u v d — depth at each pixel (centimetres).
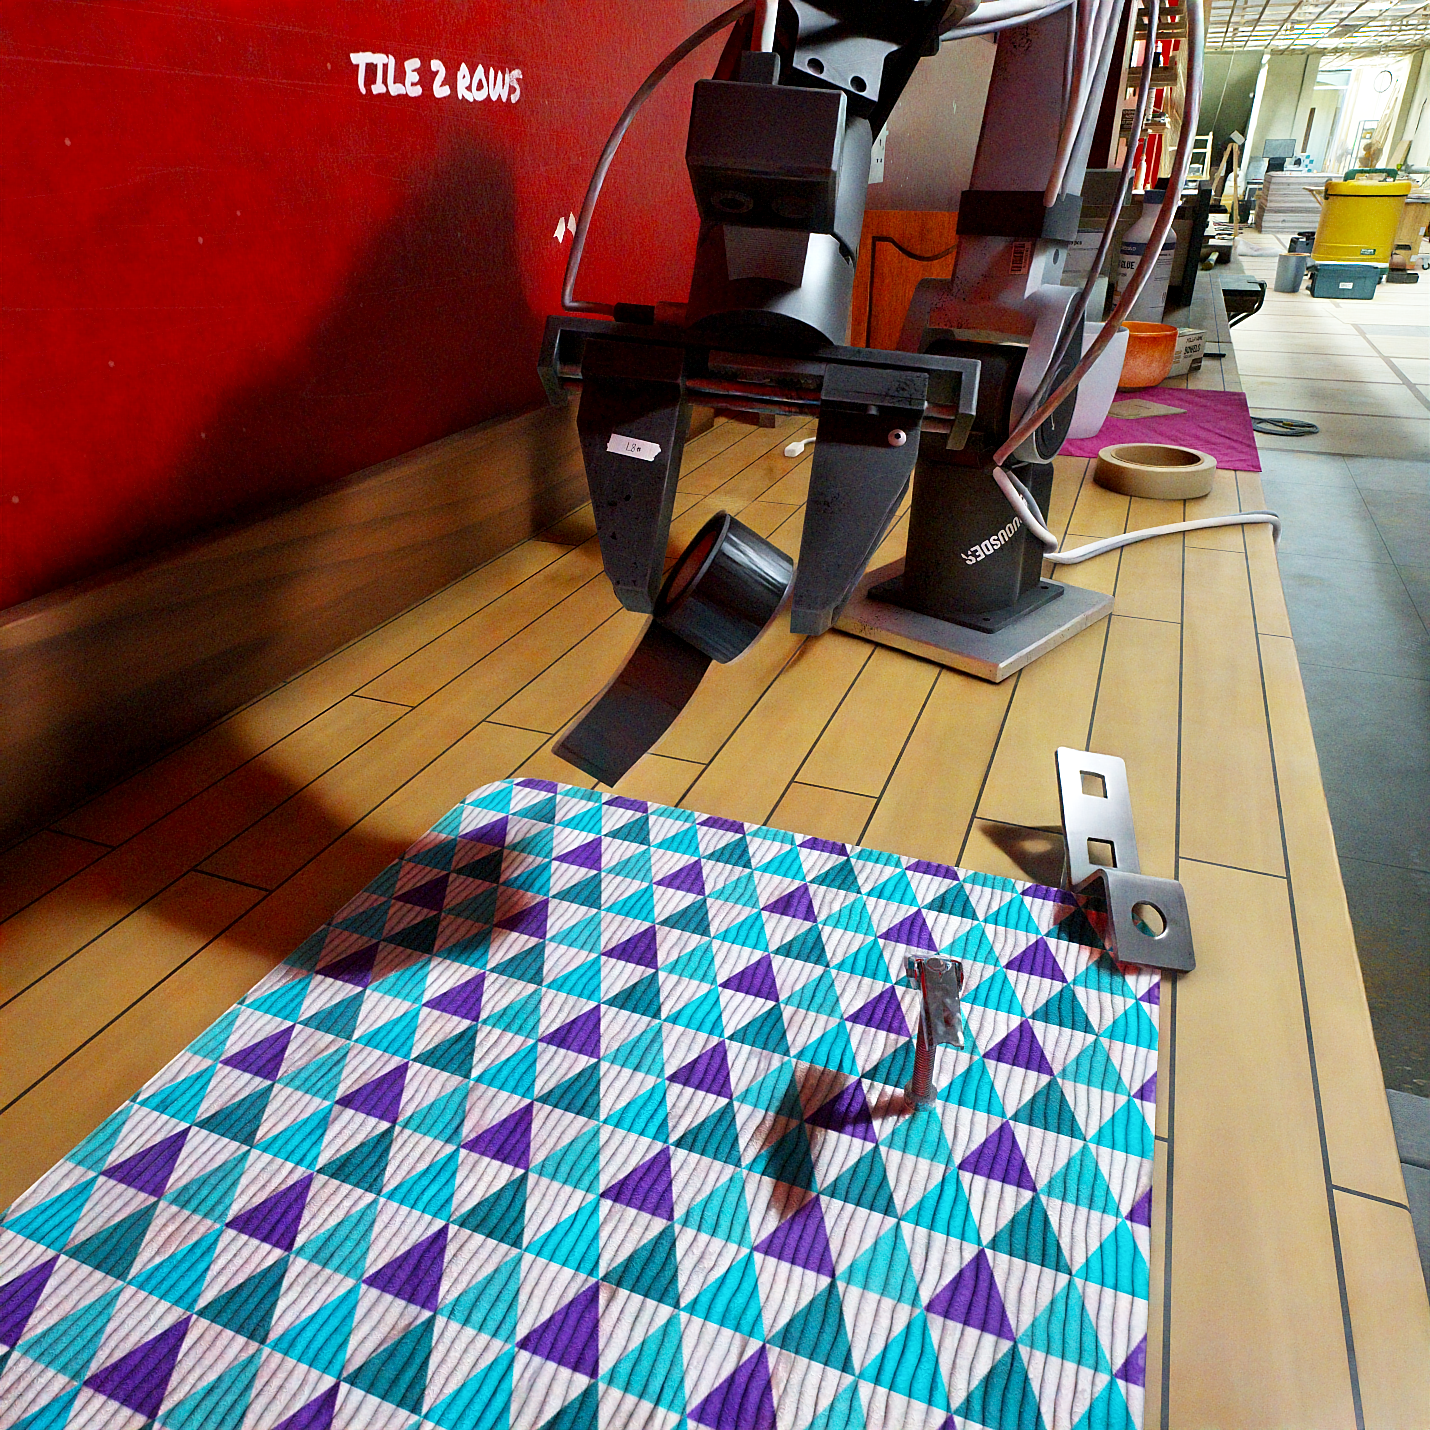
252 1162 30.9
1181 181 44.5
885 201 172.2
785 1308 26.9
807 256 35.6
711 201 31.4
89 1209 29.5
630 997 36.8
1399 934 178.1
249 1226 29.0
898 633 62.4
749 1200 29.6
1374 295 924.5
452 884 42.5
